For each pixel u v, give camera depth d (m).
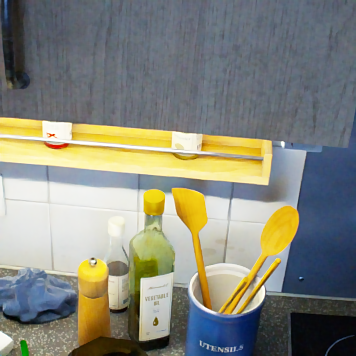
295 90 0.790
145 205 1.107
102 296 1.182
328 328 1.302
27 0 0.758
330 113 0.801
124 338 1.272
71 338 1.265
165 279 1.165
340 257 1.320
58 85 0.810
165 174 1.148
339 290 1.362
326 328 1.302
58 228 1.338
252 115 0.811
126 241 1.340
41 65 0.799
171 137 1.201
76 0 0.754
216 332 1.141
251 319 1.141
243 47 0.768
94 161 1.148
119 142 1.194
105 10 0.758
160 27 0.764
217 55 0.776
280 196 1.260
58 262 1.382
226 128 0.823
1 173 1.283
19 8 0.764
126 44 0.777
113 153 1.168
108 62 0.791
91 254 1.364
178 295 1.364
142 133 1.201
